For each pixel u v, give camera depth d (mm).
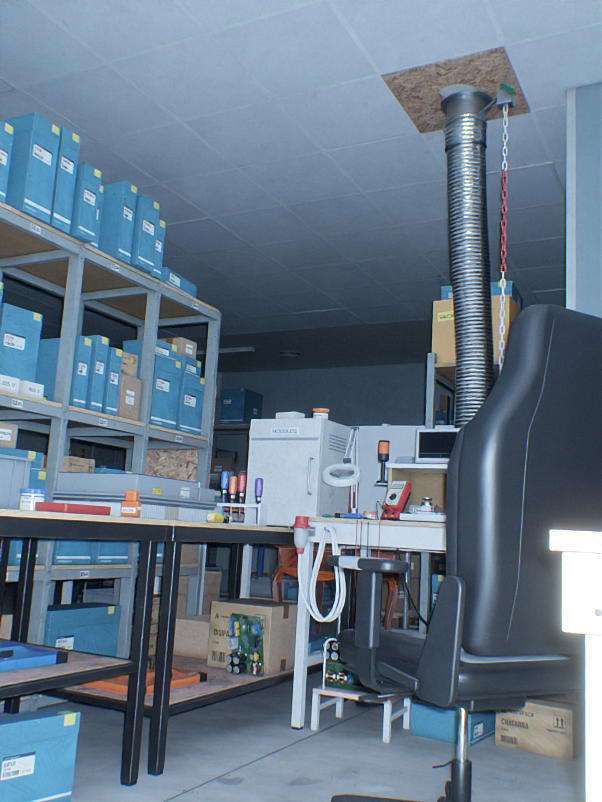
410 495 3832
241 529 2995
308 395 10671
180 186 5210
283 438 3663
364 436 5233
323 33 3530
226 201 5406
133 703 2400
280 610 3316
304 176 4961
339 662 3241
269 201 5367
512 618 1717
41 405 3061
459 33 3476
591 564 688
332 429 3688
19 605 2856
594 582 684
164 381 3772
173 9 3426
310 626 6650
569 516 1783
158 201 5473
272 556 10034
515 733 3057
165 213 5679
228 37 3598
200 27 3532
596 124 3746
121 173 5067
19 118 3077
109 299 4046
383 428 5181
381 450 3666
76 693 2675
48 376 3321
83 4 3425
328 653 3215
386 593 6863
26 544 2891
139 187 5255
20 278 3642
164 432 3746
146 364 3676
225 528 2834
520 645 1746
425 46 3582
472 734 3074
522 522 1708
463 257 3867
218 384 11313
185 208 5569
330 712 3493
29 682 2040
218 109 4222
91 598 4454
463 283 3865
